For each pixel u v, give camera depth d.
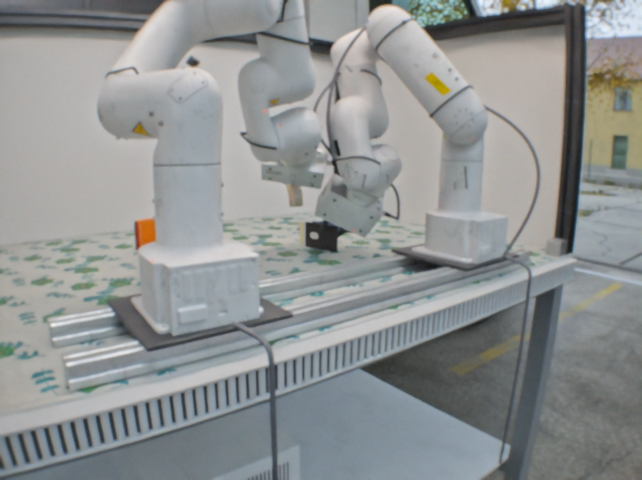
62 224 1.133
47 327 0.568
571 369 2.176
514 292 0.835
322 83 1.568
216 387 0.476
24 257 0.933
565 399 1.898
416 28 0.709
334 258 0.978
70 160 1.117
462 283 0.791
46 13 0.965
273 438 0.485
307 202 1.621
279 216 1.532
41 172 1.075
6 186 1.025
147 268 0.493
